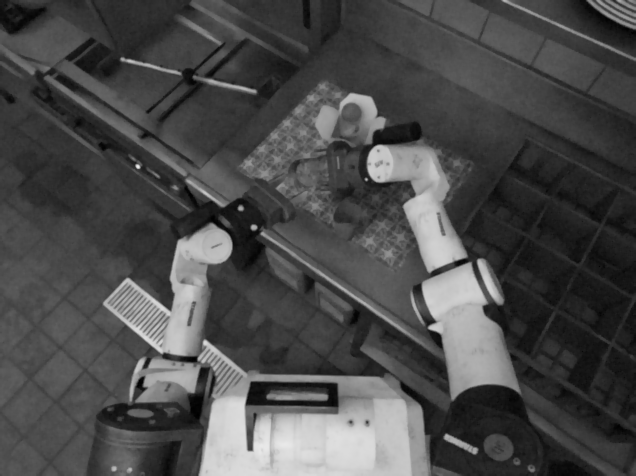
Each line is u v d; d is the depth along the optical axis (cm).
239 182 121.3
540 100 121.7
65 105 138.6
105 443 49.5
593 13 72.1
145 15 81.9
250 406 40.8
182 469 52.1
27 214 217.1
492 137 126.8
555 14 72.1
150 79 149.1
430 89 134.0
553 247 111.6
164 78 149.2
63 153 231.1
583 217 102.0
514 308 103.2
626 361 91.3
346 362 187.8
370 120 119.1
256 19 143.5
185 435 52.2
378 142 84.9
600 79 109.4
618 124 113.2
